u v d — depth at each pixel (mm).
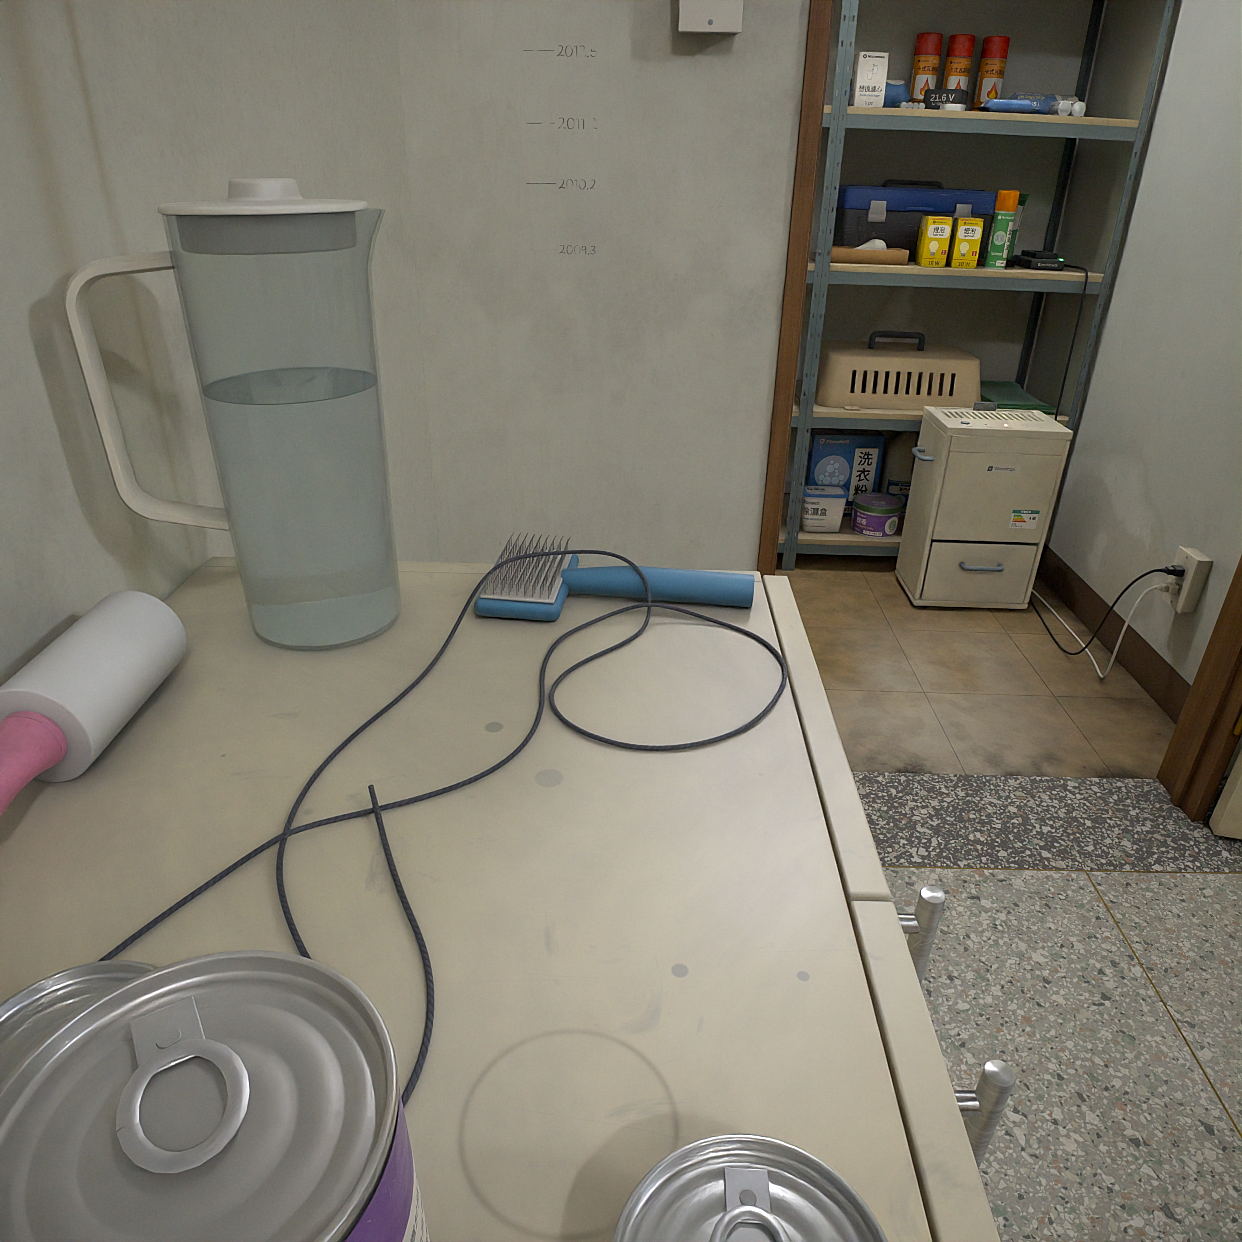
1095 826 1534
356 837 363
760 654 507
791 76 1028
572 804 385
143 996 154
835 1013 290
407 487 1154
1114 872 1431
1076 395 2237
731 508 1298
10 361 414
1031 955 1275
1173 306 1868
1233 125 1659
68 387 459
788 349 1177
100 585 495
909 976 306
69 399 460
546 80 1039
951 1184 240
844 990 298
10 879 335
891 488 2591
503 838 364
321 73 792
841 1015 289
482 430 1253
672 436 1248
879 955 314
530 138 1070
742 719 447
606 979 301
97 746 385
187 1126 132
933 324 2545
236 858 350
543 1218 230
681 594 552
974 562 2222
